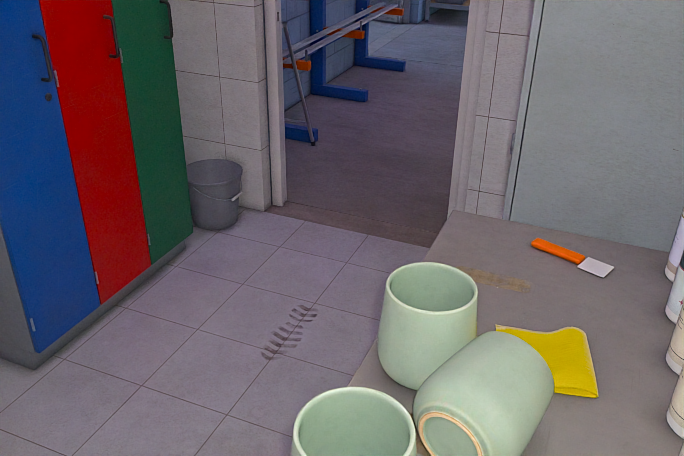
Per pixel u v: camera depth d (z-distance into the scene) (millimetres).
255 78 2970
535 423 827
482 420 780
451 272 1005
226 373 2264
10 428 2031
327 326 2501
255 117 3064
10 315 2156
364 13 5056
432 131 4316
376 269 2855
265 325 2500
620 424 946
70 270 2250
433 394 817
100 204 2322
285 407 2130
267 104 3103
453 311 906
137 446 1978
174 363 2304
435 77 5387
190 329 2470
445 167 3815
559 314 1174
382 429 793
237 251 2963
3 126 1880
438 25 7079
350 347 2397
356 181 3627
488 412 780
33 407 2109
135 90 2371
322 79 4851
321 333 2464
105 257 2404
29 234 2050
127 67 2307
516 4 2403
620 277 1283
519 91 2540
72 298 2287
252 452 1967
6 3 1808
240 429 2045
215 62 3014
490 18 2460
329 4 4944
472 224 1458
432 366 938
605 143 1420
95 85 2182
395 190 3538
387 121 4464
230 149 3204
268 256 2931
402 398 984
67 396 2155
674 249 1252
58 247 2176
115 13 2200
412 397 986
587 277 1280
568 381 996
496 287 1245
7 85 1864
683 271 1115
